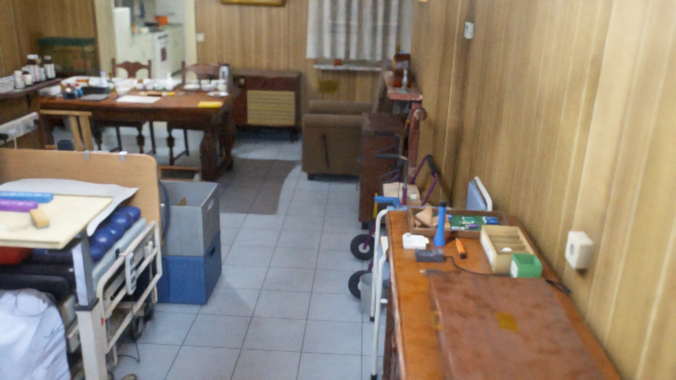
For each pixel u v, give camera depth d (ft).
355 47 21.388
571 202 5.907
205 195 11.651
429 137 12.880
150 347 9.720
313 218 15.206
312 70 22.445
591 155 5.459
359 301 11.332
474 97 11.120
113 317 9.605
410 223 7.117
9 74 10.553
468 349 4.469
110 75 17.938
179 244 10.606
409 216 7.455
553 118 6.568
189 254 10.663
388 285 8.001
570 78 6.095
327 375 9.177
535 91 7.286
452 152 12.966
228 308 10.942
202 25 22.087
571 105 6.031
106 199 6.712
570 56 6.125
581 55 5.820
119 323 9.649
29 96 11.199
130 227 9.250
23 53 10.960
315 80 22.566
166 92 17.273
